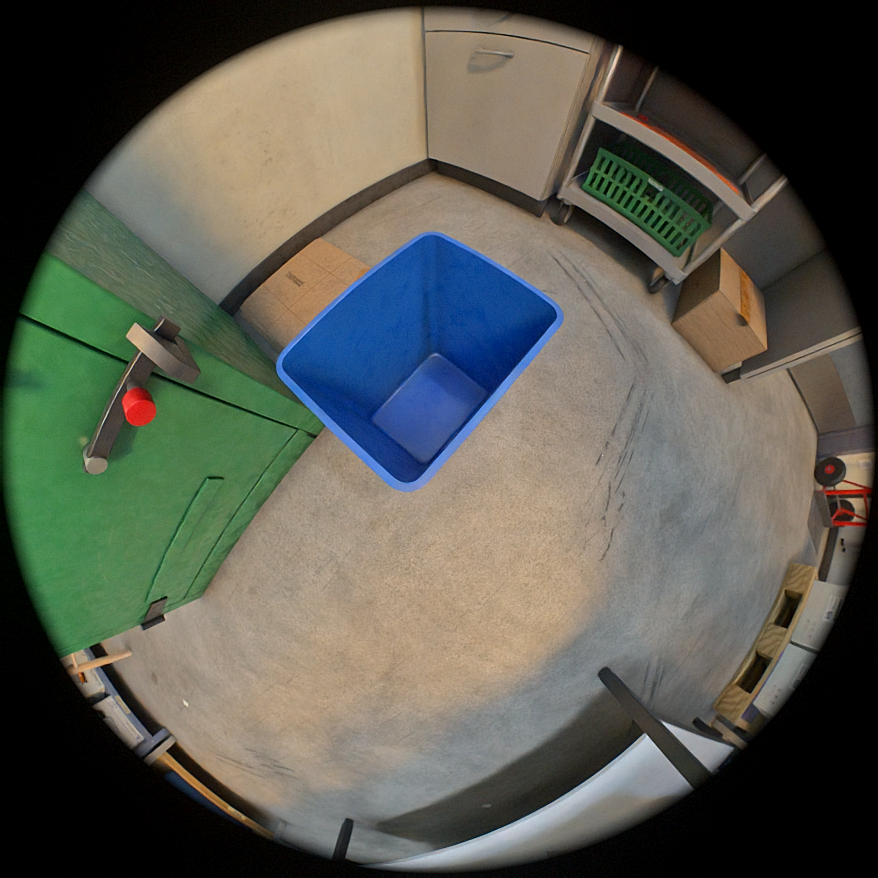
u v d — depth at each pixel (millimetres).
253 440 371
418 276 342
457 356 541
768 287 428
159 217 252
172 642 456
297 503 541
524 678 467
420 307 411
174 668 436
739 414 570
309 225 601
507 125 395
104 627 172
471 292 342
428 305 425
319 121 331
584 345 598
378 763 408
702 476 540
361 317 317
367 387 465
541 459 554
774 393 587
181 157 189
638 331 609
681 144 256
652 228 475
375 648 486
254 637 481
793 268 293
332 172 501
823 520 460
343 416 320
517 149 455
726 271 413
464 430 240
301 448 536
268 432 395
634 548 516
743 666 385
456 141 520
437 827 321
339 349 328
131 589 230
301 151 381
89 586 141
